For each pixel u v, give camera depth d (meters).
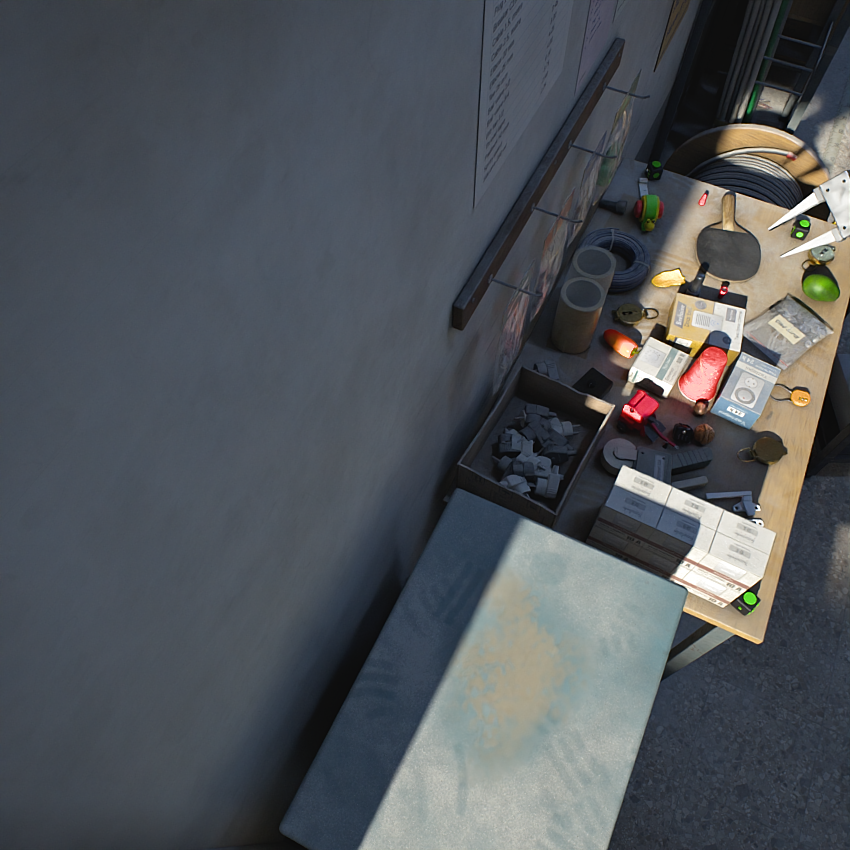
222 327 0.457
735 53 2.386
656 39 1.707
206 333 0.443
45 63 0.272
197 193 0.383
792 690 1.943
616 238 1.644
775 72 3.311
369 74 0.503
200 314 0.429
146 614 0.513
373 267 0.648
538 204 1.202
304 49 0.421
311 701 1.098
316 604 0.911
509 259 1.162
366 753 0.885
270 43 0.390
